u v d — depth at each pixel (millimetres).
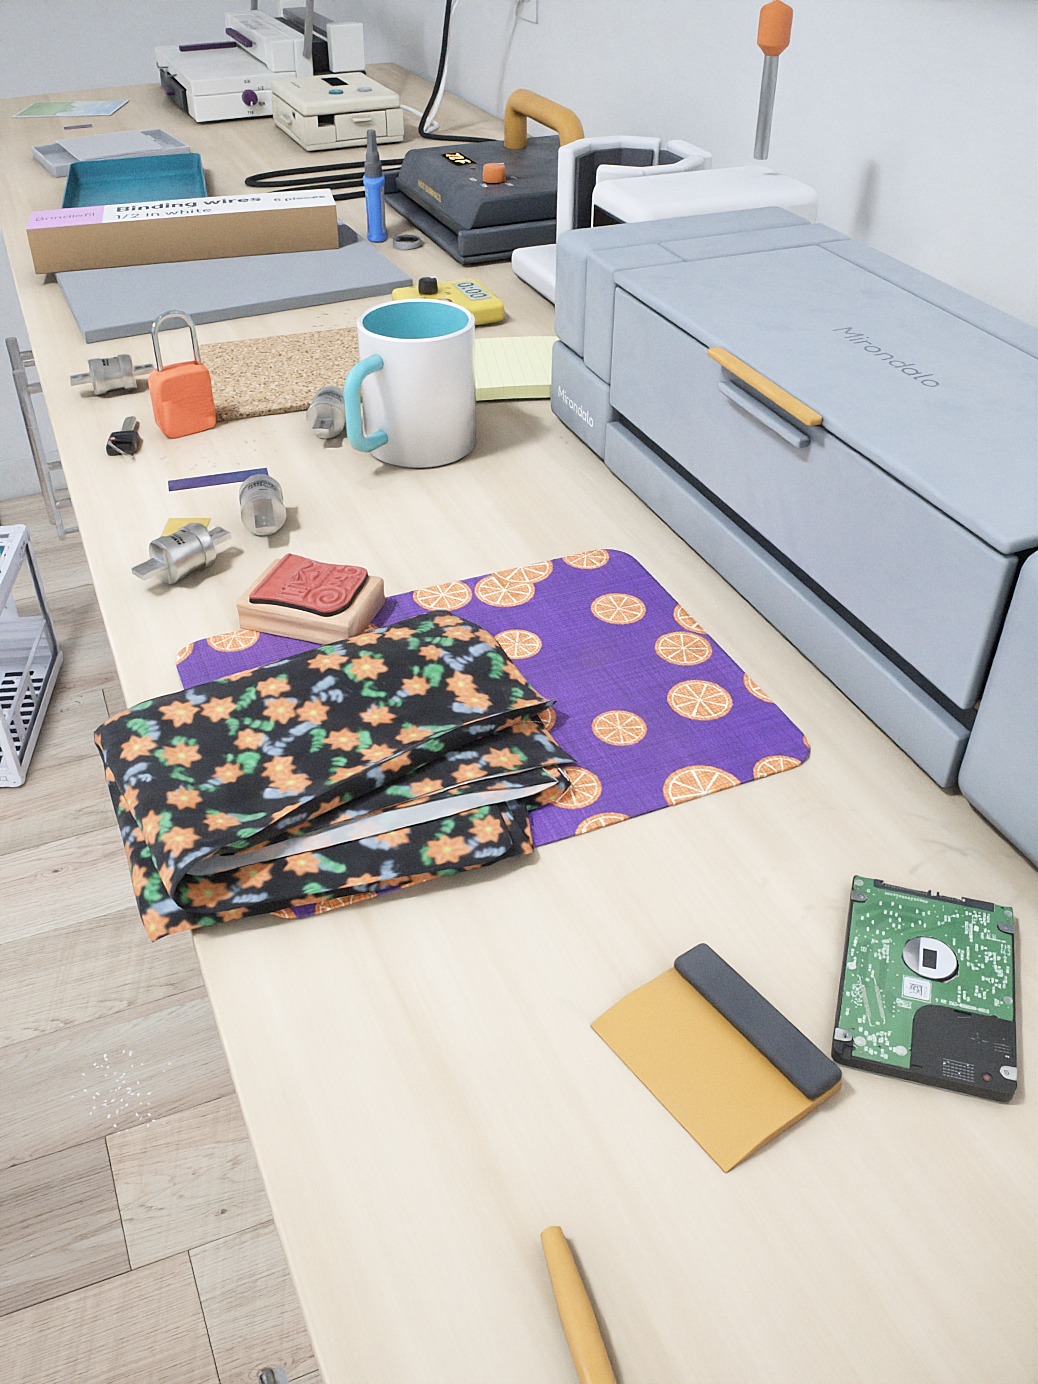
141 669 664
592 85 1480
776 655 678
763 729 623
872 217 1070
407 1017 481
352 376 793
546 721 627
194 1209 1350
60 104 1826
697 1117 442
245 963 502
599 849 556
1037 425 586
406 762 566
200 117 1695
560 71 1548
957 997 480
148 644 683
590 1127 442
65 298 1126
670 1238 408
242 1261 1302
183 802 540
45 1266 1292
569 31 1499
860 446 573
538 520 797
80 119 1748
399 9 2028
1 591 1858
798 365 642
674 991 484
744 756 606
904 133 1004
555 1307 389
